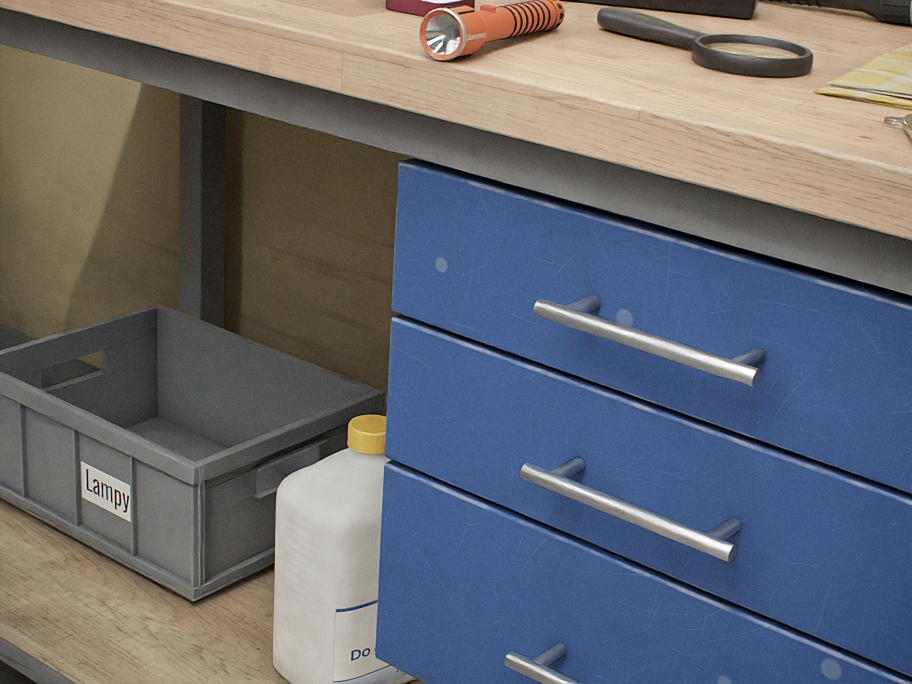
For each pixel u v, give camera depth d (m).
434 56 1.107
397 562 1.317
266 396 2.054
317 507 1.559
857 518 1.037
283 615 1.633
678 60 1.161
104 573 1.839
